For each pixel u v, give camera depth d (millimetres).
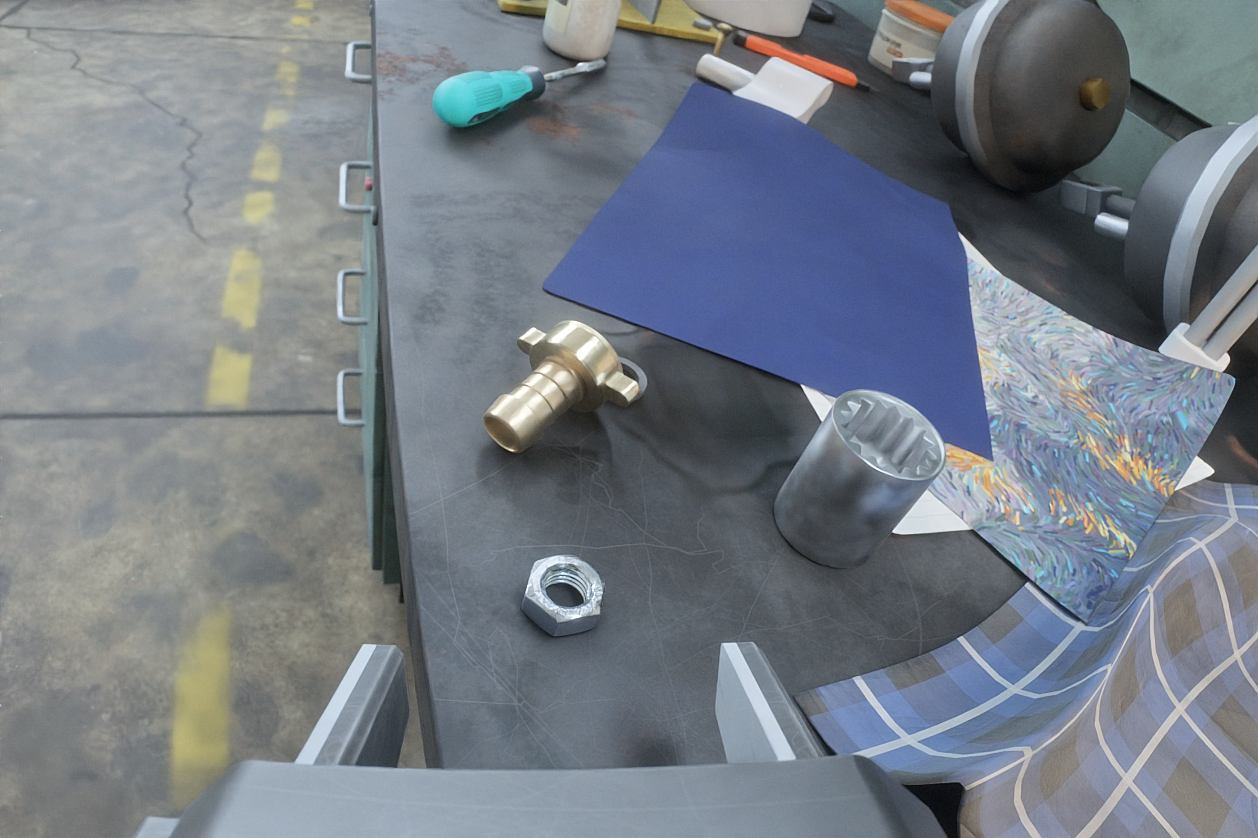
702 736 192
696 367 307
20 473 1111
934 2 895
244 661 1005
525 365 284
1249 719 232
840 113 630
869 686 213
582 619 200
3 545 1014
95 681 917
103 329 1394
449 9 598
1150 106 654
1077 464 323
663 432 275
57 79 2124
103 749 856
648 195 410
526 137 433
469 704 184
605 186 408
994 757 170
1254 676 247
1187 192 394
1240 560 255
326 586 1130
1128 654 219
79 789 812
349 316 1604
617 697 195
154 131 2001
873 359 342
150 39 2494
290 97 2338
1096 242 576
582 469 252
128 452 1205
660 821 90
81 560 1038
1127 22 627
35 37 2327
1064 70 510
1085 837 186
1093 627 242
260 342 1481
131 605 1013
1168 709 227
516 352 288
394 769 98
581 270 339
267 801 89
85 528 1079
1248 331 377
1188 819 197
